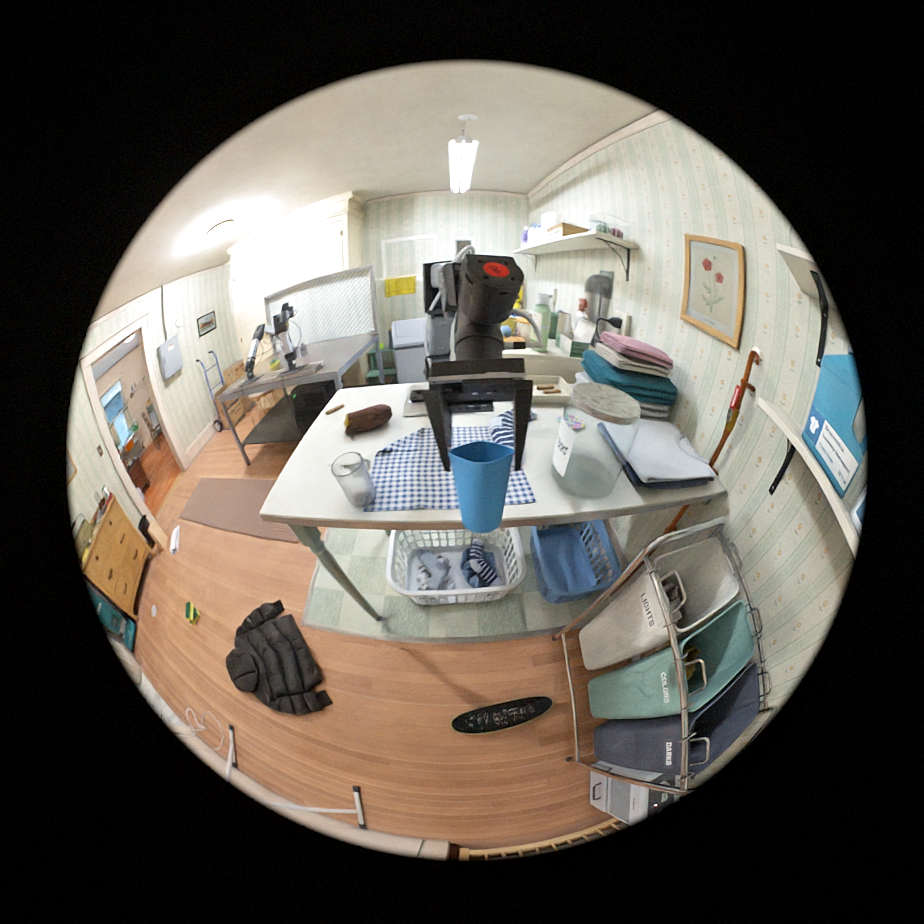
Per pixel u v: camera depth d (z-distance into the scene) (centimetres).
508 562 125.7
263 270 168.6
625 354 71.5
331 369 151.6
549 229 116.8
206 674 45.0
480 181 148.7
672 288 62.1
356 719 64.4
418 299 265.5
